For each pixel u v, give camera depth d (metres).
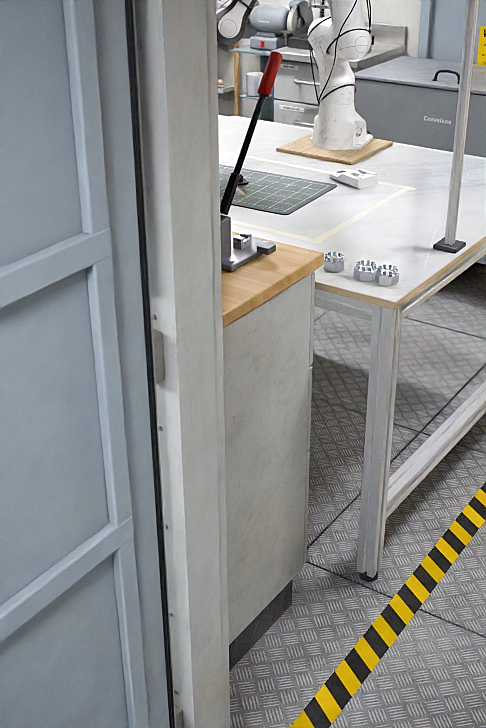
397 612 2.346
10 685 1.288
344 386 3.338
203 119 1.303
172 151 1.266
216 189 1.381
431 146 3.694
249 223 2.492
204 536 1.609
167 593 1.570
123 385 1.322
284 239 2.388
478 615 2.334
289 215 2.544
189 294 1.386
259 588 2.198
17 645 1.278
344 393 3.295
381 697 2.111
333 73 2.964
